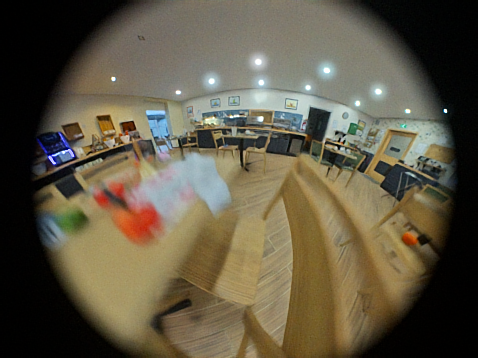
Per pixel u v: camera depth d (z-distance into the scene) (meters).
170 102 2.734
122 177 0.242
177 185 0.220
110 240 0.065
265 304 0.304
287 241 0.695
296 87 1.976
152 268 0.064
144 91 1.423
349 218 0.072
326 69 0.866
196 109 3.368
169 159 0.428
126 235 0.061
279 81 1.847
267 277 0.456
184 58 0.855
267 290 0.380
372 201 0.974
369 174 2.082
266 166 2.134
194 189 0.210
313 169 0.178
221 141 3.329
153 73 0.939
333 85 1.242
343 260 0.432
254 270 0.247
